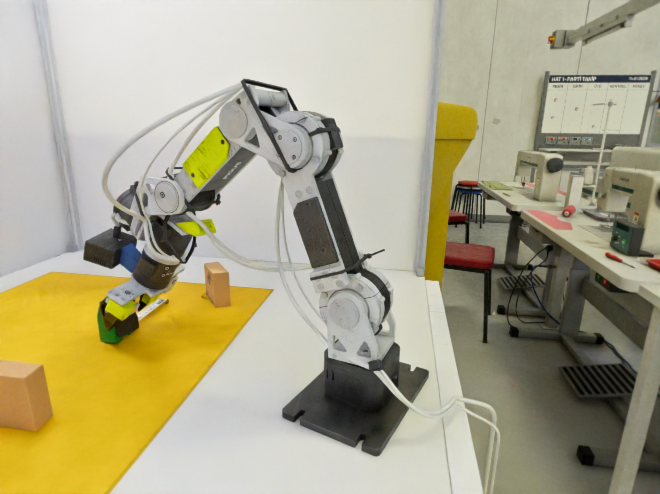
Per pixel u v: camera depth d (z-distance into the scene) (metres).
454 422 0.511
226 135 0.500
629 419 1.244
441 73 5.283
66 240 1.149
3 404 0.476
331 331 0.504
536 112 5.236
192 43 0.984
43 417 0.491
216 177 0.549
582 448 1.612
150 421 0.501
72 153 1.115
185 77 1.008
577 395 1.946
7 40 0.946
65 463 0.437
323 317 0.517
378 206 1.009
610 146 5.106
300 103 0.977
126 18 0.995
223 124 0.496
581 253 1.645
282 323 0.754
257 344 0.681
